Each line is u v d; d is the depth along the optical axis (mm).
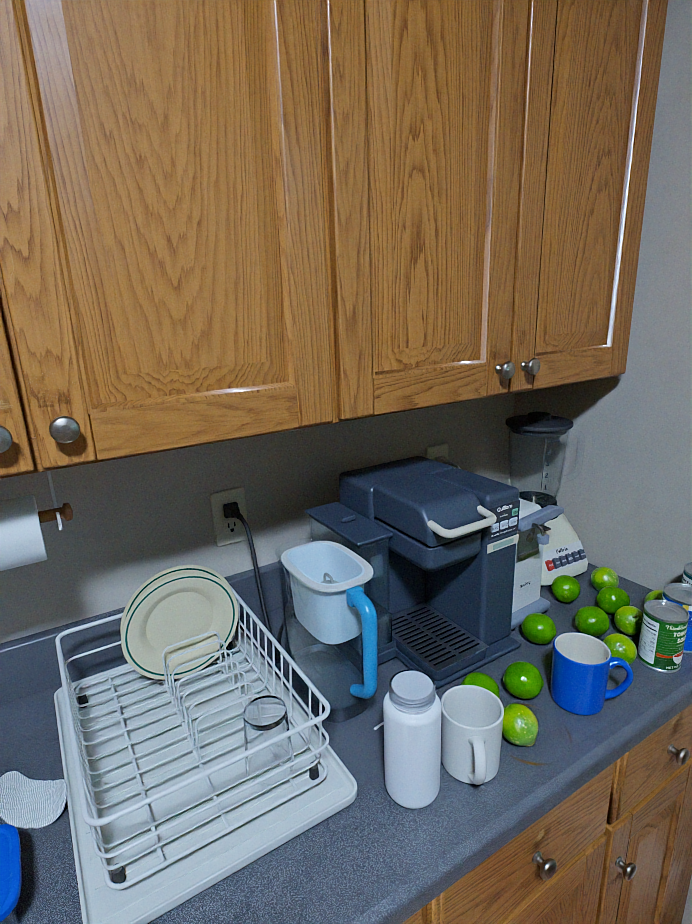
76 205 546
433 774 669
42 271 539
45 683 927
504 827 659
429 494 881
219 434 677
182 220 598
